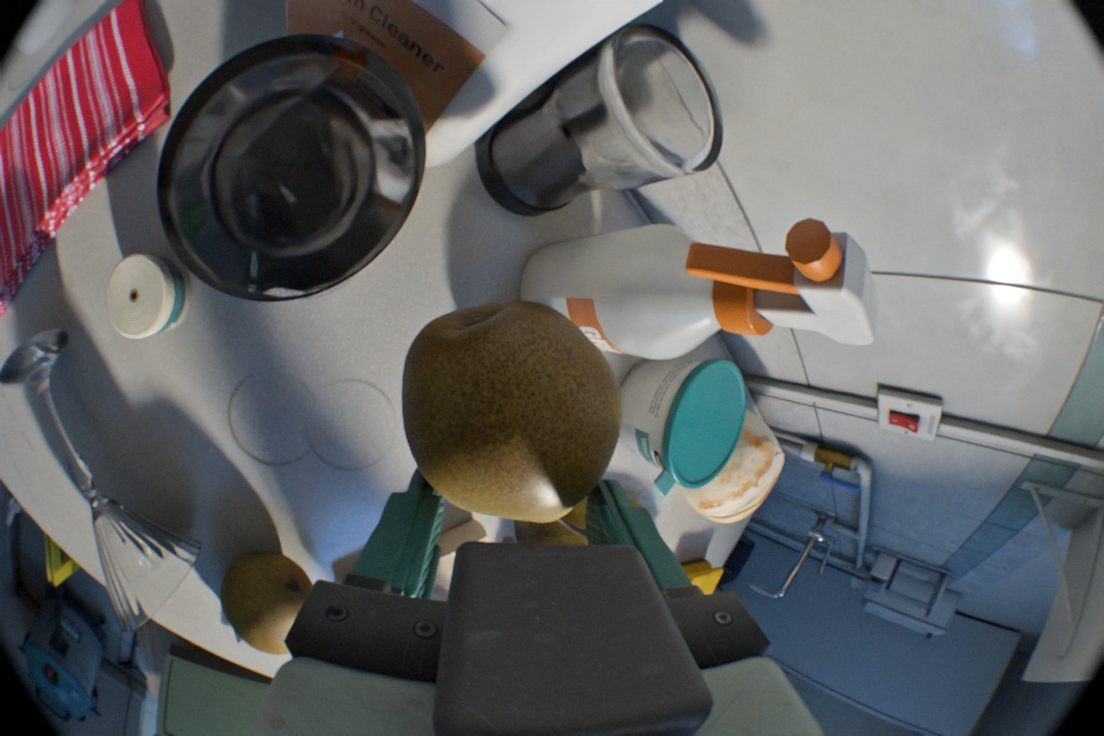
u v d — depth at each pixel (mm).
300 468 231
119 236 132
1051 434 141
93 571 110
